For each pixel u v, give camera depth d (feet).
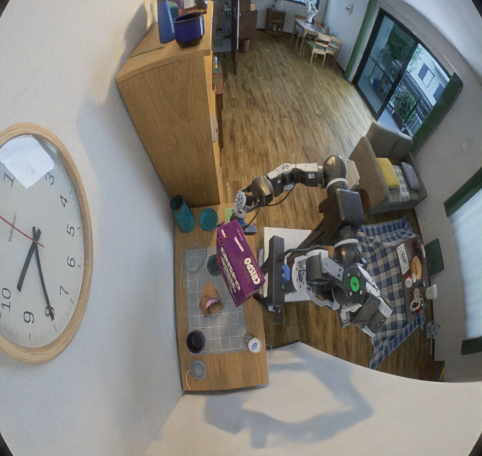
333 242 1.940
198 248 2.938
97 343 0.786
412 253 4.433
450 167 3.350
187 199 2.984
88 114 0.802
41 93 0.307
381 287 4.988
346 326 4.871
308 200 6.342
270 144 7.143
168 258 2.624
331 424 1.022
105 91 0.962
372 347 4.450
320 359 2.795
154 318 1.829
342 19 8.259
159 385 1.540
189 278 2.761
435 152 4.252
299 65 10.095
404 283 4.071
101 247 1.031
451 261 3.554
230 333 2.514
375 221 6.211
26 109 0.227
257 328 2.560
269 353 4.077
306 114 8.034
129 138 1.494
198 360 2.329
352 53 8.414
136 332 1.363
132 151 1.578
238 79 8.830
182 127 1.749
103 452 0.383
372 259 5.467
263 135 7.301
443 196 4.093
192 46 1.123
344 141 7.619
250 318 2.609
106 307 0.989
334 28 9.716
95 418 0.488
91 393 0.557
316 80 9.517
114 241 1.224
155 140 1.800
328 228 1.896
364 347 4.568
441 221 4.343
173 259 2.873
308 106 8.304
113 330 1.015
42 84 0.293
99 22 0.596
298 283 1.191
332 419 1.087
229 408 1.804
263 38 11.688
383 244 5.054
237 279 1.347
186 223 2.772
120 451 0.534
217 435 1.241
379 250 5.257
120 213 1.349
